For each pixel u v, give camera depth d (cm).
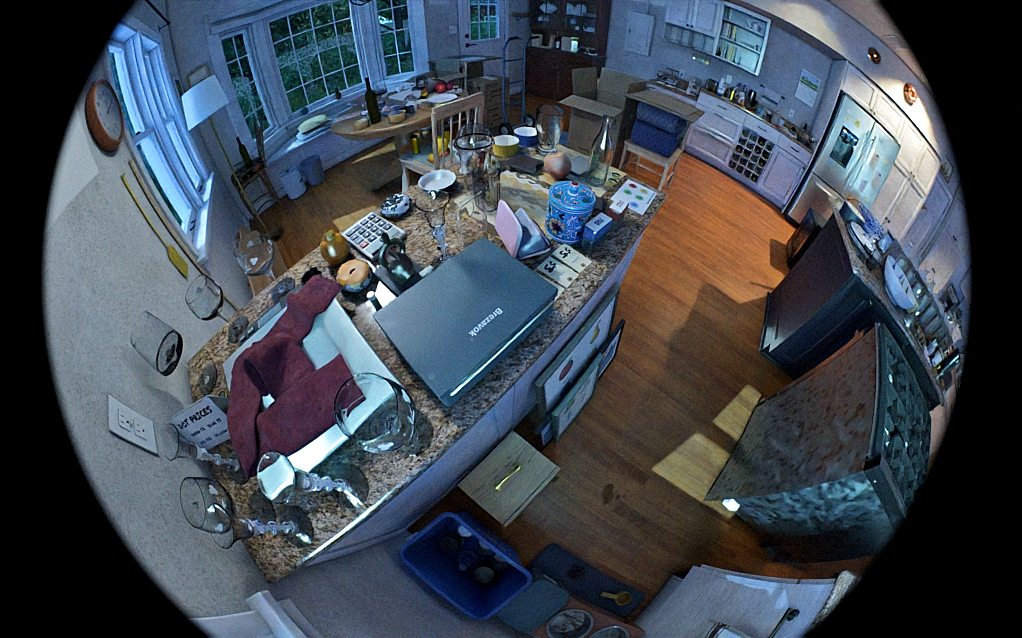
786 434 67.2
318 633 12.1
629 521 87.5
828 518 24.7
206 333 58.1
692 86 266.7
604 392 128.0
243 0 83.9
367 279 53.9
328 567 33.2
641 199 74.5
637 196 75.3
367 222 65.8
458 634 34.9
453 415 40.1
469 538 85.9
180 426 24.1
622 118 187.6
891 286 44.6
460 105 141.6
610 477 102.0
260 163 177.2
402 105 174.5
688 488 92.9
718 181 262.8
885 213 108.7
